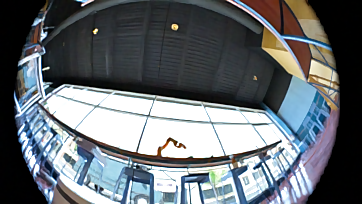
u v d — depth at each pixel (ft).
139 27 8.907
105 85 10.799
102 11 6.421
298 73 4.626
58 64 8.391
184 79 12.418
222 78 12.500
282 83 9.332
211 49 10.576
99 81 11.722
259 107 13.374
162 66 11.615
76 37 7.181
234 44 10.016
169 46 10.300
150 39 9.836
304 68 1.358
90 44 8.585
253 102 14.573
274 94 11.344
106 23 7.674
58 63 8.196
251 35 7.930
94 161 1.896
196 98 11.699
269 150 4.598
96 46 9.187
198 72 12.099
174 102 11.237
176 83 12.794
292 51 1.223
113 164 11.704
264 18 1.014
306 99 4.097
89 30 7.532
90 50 9.046
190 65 11.523
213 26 8.933
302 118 4.629
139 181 2.395
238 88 13.122
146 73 11.964
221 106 11.526
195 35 9.643
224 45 9.656
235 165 2.983
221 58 10.999
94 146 2.135
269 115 11.500
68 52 8.109
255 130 7.486
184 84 12.890
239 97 13.946
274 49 4.950
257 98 13.079
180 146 4.983
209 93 13.473
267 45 5.758
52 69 8.222
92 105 6.736
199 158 3.558
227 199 5.295
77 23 5.908
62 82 8.986
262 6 0.828
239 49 10.299
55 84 7.632
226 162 4.085
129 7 7.114
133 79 12.264
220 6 5.348
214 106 11.682
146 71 11.712
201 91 13.450
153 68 11.570
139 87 11.849
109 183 8.354
